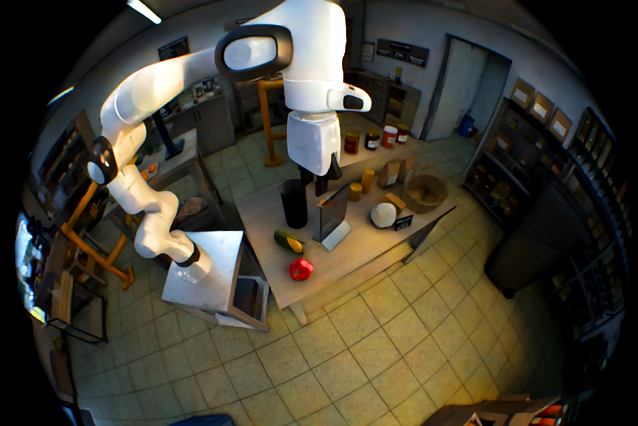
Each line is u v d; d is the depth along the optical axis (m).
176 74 0.177
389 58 2.219
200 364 1.099
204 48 1.397
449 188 2.207
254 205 0.917
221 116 2.101
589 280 0.606
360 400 1.043
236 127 2.847
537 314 1.244
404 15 1.318
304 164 0.336
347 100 0.224
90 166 0.155
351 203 0.935
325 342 1.273
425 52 1.618
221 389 1.020
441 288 1.491
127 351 0.984
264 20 0.114
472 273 1.563
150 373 0.946
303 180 0.402
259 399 1.018
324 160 0.300
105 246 1.574
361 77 2.618
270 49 0.143
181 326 1.238
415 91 2.155
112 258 1.110
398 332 1.308
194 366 1.081
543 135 0.915
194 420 0.729
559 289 1.083
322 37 0.140
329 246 0.791
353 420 0.958
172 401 0.864
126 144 0.225
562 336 0.968
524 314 1.276
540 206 0.778
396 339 1.280
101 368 0.735
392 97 2.523
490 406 0.668
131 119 0.169
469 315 1.346
